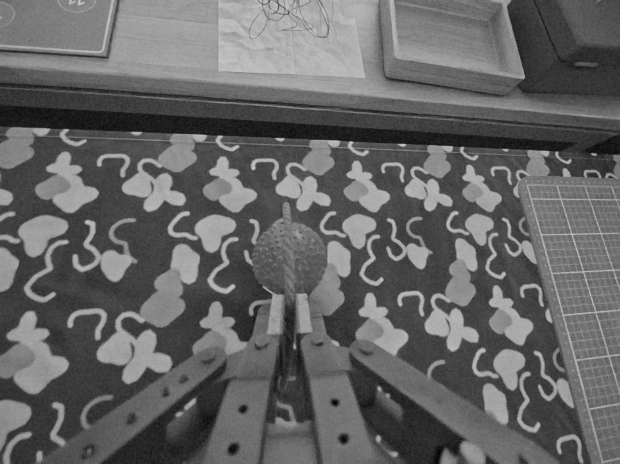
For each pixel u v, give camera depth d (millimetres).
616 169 354
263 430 55
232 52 336
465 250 284
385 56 364
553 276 289
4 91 313
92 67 299
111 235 231
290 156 280
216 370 79
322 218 267
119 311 217
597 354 273
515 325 270
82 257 223
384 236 273
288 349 131
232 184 261
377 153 299
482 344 259
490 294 275
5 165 232
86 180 240
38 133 244
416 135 444
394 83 366
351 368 86
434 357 248
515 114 404
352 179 285
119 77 307
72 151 245
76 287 216
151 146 258
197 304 227
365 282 257
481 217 298
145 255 231
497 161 324
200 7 347
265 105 358
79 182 239
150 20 329
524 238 300
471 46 402
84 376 201
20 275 212
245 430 55
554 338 273
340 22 380
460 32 407
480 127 426
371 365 81
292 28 362
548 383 259
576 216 317
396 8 398
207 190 256
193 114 370
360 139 450
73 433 191
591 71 371
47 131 246
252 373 77
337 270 255
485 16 419
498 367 255
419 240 278
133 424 60
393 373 78
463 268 278
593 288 294
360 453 51
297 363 102
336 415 59
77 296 215
